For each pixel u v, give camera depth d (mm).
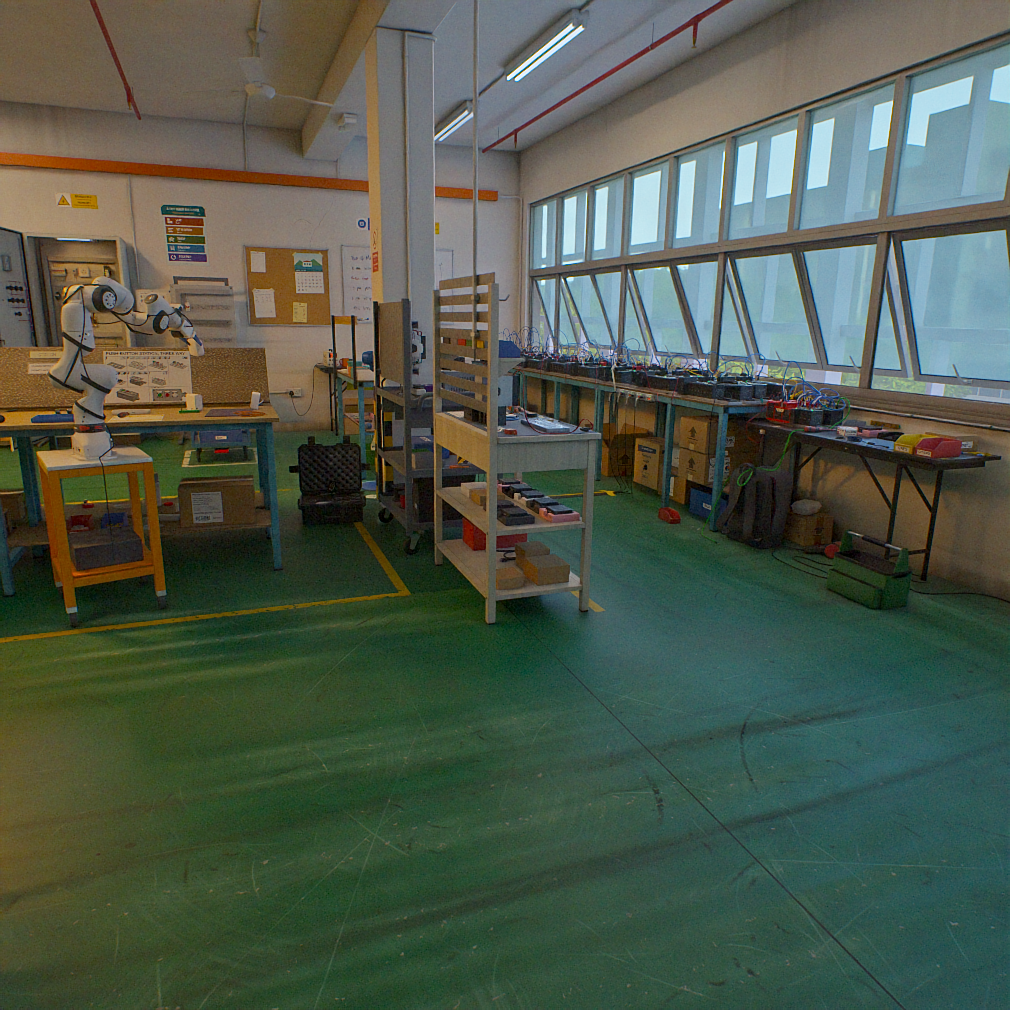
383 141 4447
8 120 6993
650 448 5874
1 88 6561
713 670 2825
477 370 3175
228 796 2042
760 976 1504
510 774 2160
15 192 7139
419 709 2512
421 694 2612
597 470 6124
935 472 3898
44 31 5218
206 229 7780
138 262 7634
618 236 9582
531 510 3471
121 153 7365
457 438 3448
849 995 1464
